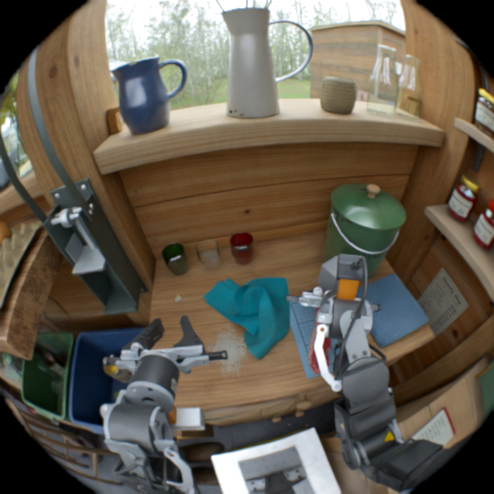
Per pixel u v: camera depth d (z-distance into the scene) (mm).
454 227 398
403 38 2251
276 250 611
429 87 389
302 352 408
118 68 261
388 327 412
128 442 137
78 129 279
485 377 238
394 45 2391
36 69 161
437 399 302
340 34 3144
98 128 337
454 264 500
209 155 449
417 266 652
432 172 486
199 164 458
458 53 210
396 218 402
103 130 358
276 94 356
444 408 275
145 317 663
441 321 550
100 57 297
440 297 557
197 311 487
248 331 436
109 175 385
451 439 204
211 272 567
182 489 142
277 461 533
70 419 428
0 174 271
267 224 610
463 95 289
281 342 429
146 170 439
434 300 584
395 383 791
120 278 433
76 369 535
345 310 272
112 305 487
